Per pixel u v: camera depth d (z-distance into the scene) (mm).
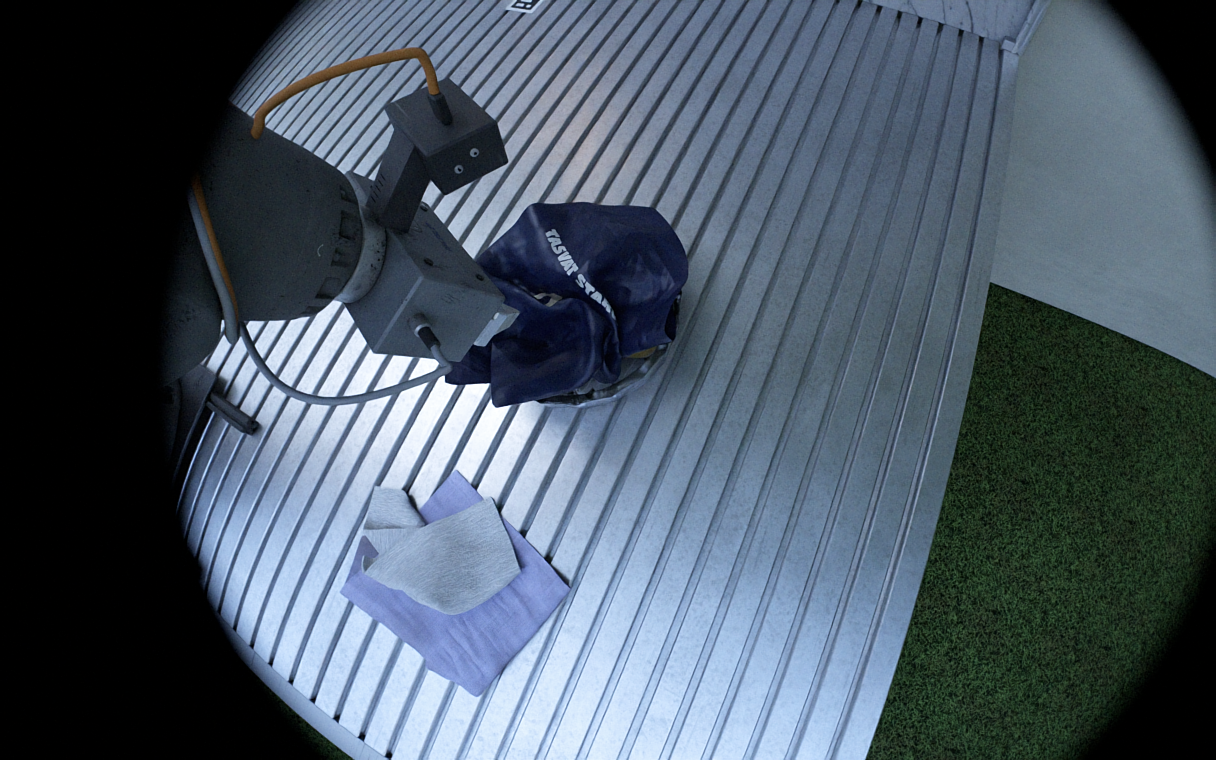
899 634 459
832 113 691
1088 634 1072
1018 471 1221
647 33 764
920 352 560
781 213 631
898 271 597
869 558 485
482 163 276
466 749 438
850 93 706
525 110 711
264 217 193
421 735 432
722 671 453
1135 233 1011
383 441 539
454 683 461
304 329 597
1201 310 1091
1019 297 1394
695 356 565
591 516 506
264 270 202
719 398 547
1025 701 1029
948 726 1022
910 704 1044
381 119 721
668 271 512
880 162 659
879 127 680
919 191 639
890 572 490
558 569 489
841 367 569
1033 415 1271
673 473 520
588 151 676
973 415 1277
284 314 234
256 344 588
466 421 545
